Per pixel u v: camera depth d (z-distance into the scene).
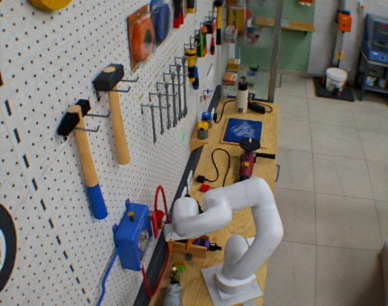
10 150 0.476
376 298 2.077
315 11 4.201
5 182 0.471
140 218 0.969
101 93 0.754
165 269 1.392
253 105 2.309
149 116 1.106
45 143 0.569
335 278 2.276
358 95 4.432
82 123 0.628
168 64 1.230
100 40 0.706
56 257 0.640
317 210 2.819
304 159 3.360
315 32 4.389
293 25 4.207
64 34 0.568
